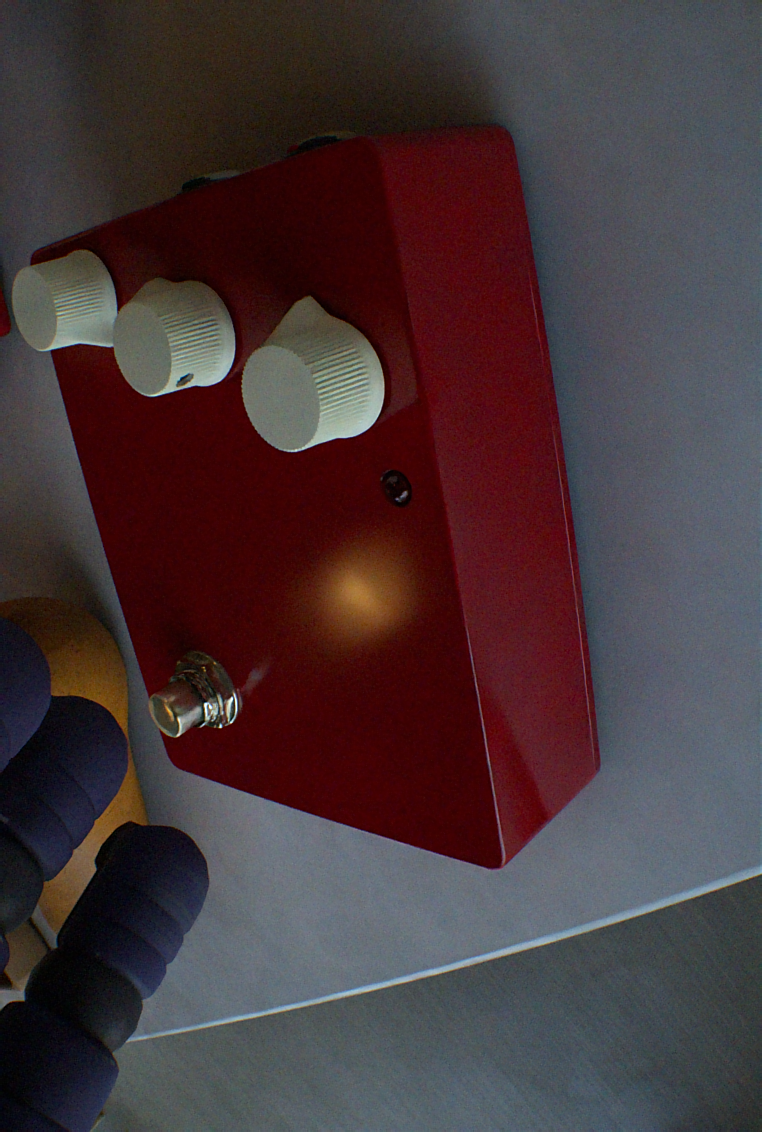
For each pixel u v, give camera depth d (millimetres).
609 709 172
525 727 151
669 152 126
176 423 161
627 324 141
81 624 256
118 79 190
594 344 146
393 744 156
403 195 118
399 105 150
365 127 156
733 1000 1147
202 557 171
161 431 164
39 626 249
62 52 198
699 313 133
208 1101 2609
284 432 126
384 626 147
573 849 191
